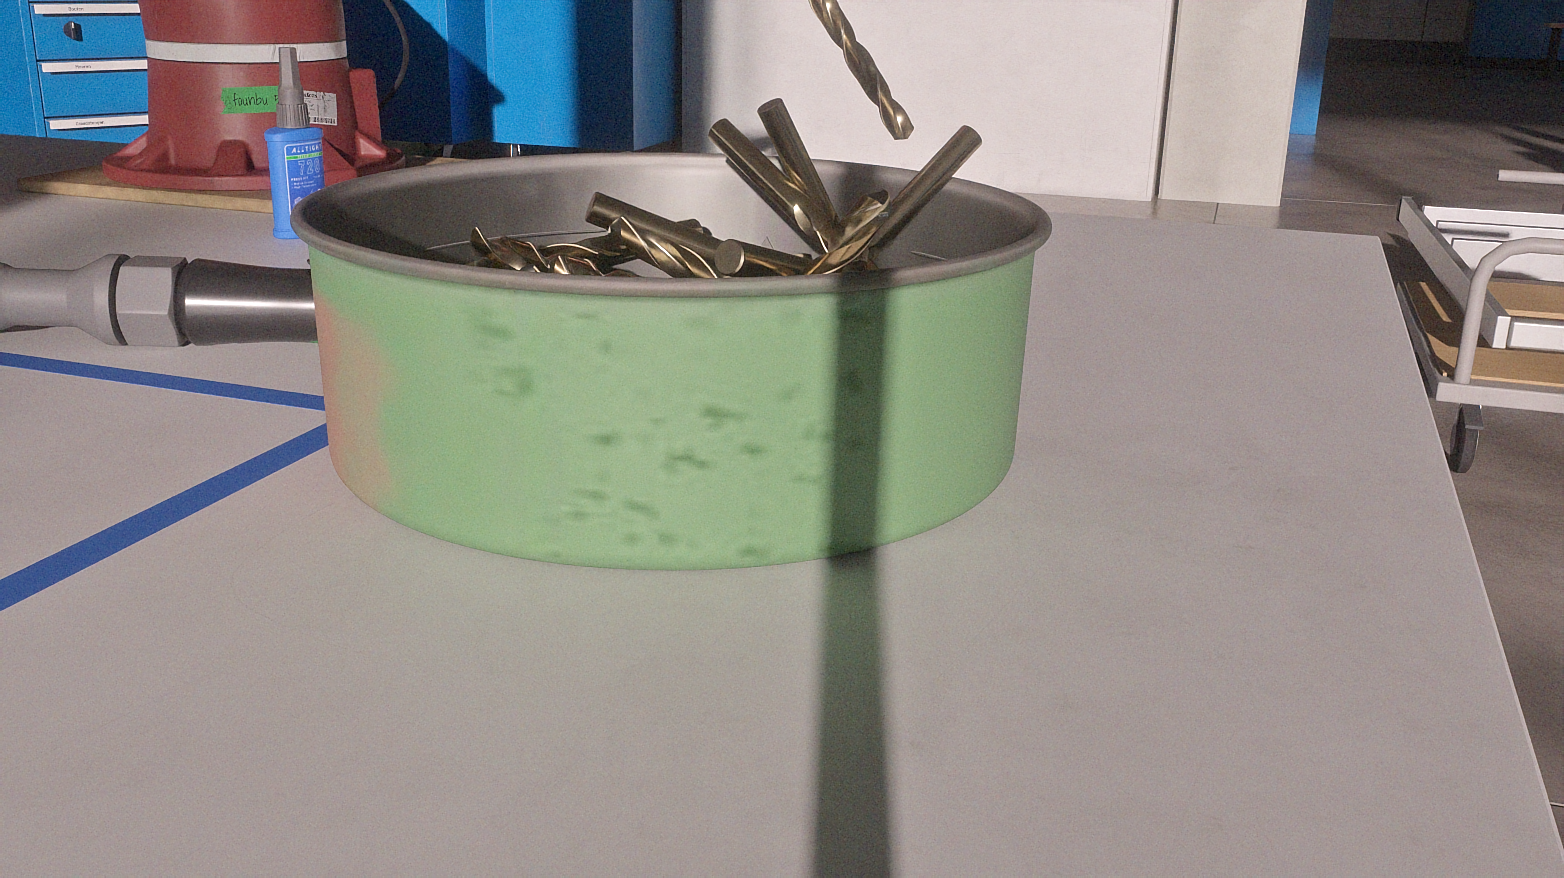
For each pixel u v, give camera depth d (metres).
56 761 0.319
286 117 0.860
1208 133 5.582
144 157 1.006
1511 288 3.074
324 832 0.295
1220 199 5.640
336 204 0.516
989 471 0.469
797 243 0.621
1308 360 0.660
